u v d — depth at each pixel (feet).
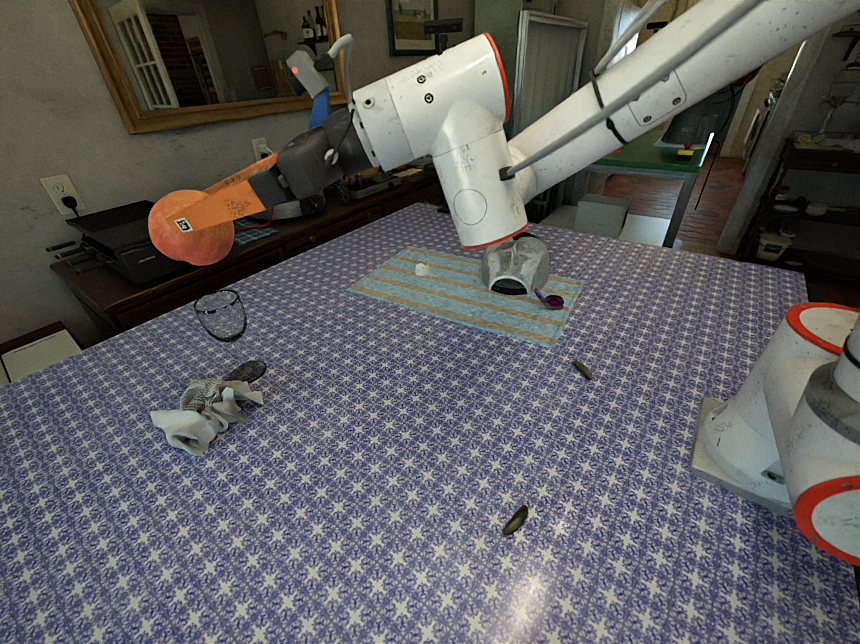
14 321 3.744
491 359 2.356
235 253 3.727
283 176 1.083
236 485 1.709
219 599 1.331
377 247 3.956
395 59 6.752
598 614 1.240
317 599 1.318
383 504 1.600
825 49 7.079
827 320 1.310
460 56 1.065
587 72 9.544
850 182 7.740
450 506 1.578
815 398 0.983
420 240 4.058
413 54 6.930
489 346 2.466
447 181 1.230
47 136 3.538
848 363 0.918
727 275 3.091
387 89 1.095
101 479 1.767
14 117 3.333
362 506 1.597
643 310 2.725
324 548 1.461
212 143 4.735
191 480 1.741
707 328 2.507
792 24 0.910
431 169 6.312
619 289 2.989
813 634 1.163
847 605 1.219
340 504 1.609
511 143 1.434
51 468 1.832
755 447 1.476
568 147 1.290
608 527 1.472
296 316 2.896
